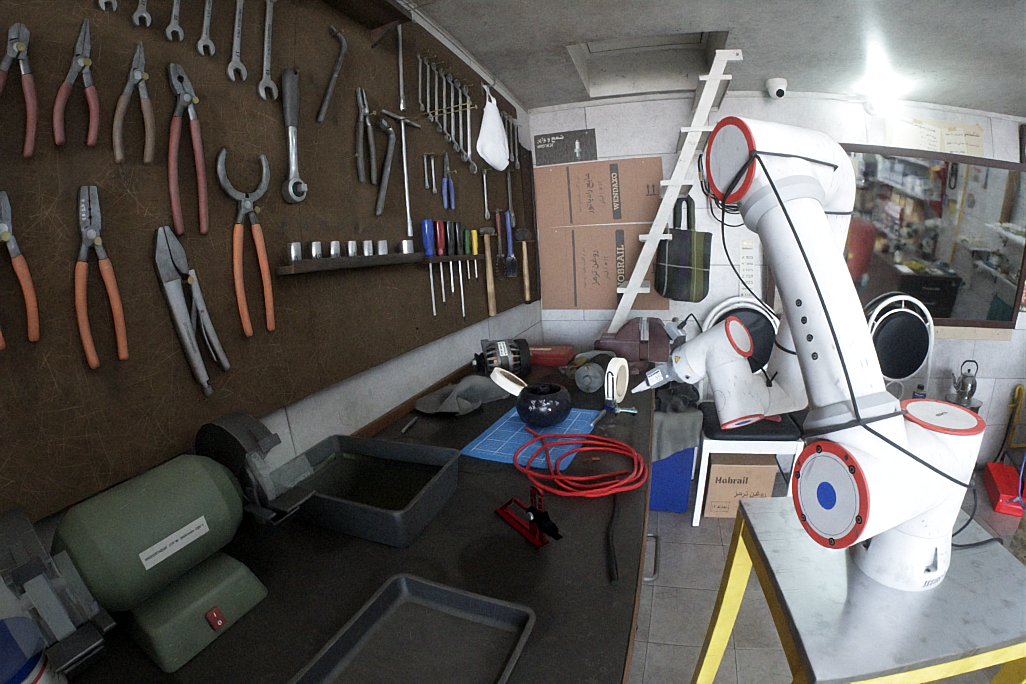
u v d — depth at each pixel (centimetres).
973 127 119.2
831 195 44.8
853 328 35.2
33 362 29.1
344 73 73.7
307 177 68.4
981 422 29.5
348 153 78.1
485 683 31.7
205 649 32.8
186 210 47.1
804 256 35.5
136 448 41.1
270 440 44.4
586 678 31.6
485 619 39.5
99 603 24.6
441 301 118.1
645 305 210.0
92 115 31.1
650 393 107.0
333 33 67.5
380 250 86.1
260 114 56.5
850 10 81.5
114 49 32.0
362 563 49.8
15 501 25.8
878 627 29.5
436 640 37.0
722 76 130.0
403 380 107.2
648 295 208.3
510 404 107.4
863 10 79.1
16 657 18.0
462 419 99.3
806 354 39.1
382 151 88.7
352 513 53.4
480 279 143.5
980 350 142.8
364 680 31.7
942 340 152.3
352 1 66.1
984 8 54.8
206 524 37.0
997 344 137.3
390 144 88.8
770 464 161.8
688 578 140.7
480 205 142.0
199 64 44.2
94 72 30.6
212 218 51.3
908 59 97.6
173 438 46.4
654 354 126.8
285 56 58.9
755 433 153.7
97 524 27.4
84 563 24.7
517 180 179.4
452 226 113.8
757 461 165.4
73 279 33.3
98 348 36.8
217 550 39.9
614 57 180.7
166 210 44.2
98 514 28.2
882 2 71.9
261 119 56.9
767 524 52.2
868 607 32.6
